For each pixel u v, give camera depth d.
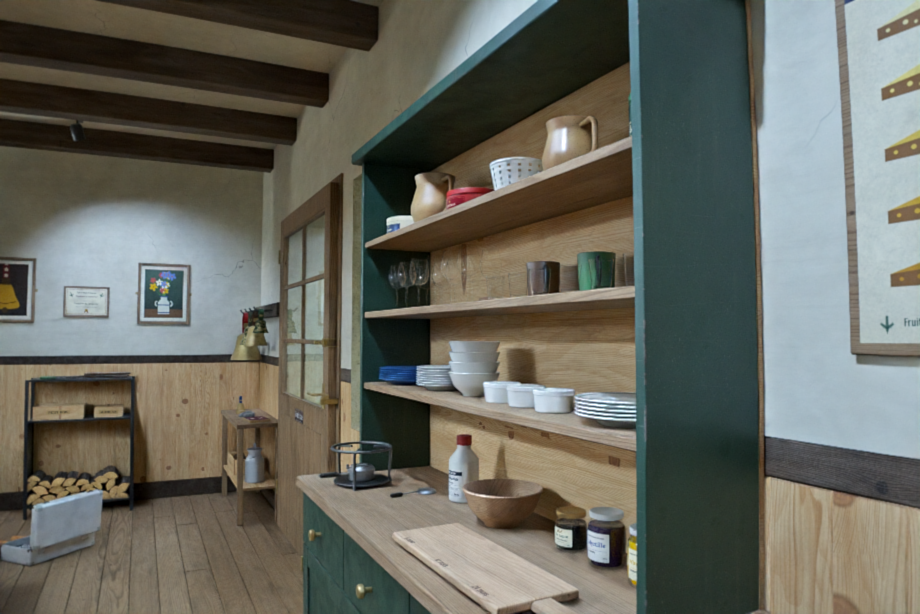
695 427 1.009
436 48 2.371
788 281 1.052
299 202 4.380
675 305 1.001
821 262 0.999
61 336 4.982
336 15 2.885
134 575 3.532
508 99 1.629
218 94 4.076
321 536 1.887
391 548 1.396
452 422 2.136
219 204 5.573
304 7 2.819
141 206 5.290
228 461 5.271
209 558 3.839
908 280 0.864
